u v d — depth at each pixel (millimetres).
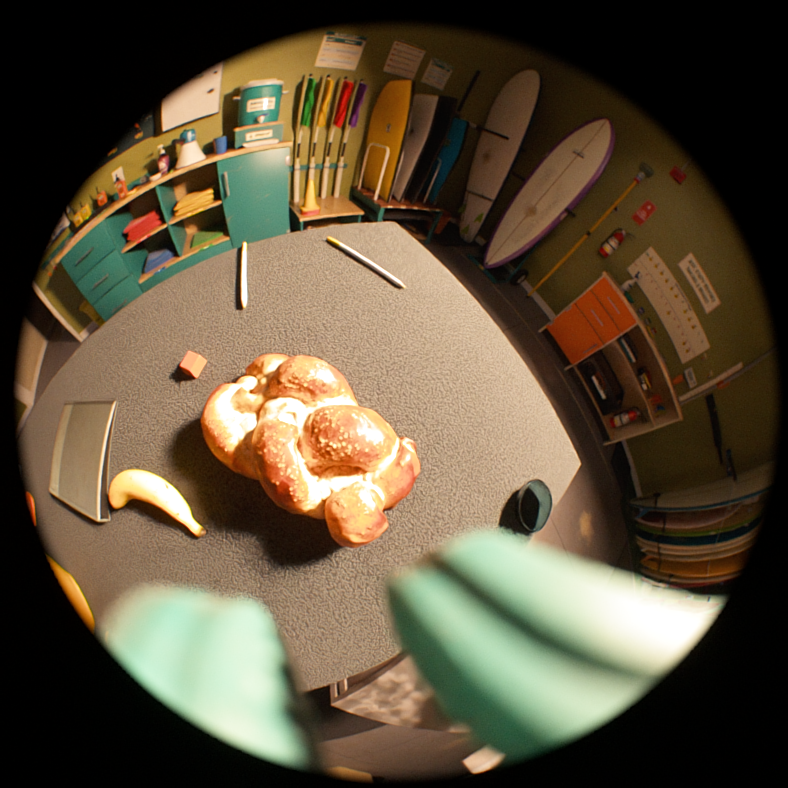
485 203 1571
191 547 130
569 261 1515
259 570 149
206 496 159
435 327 318
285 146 560
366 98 528
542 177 972
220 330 224
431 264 386
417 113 630
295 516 182
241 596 129
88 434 92
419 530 209
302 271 294
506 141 893
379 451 169
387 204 1258
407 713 105
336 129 747
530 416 309
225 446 144
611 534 1246
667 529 907
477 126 910
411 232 1777
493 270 1991
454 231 2211
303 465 152
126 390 150
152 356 179
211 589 119
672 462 1099
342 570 173
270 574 151
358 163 1141
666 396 1091
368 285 316
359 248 351
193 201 545
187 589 106
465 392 289
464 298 369
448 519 221
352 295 299
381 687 135
